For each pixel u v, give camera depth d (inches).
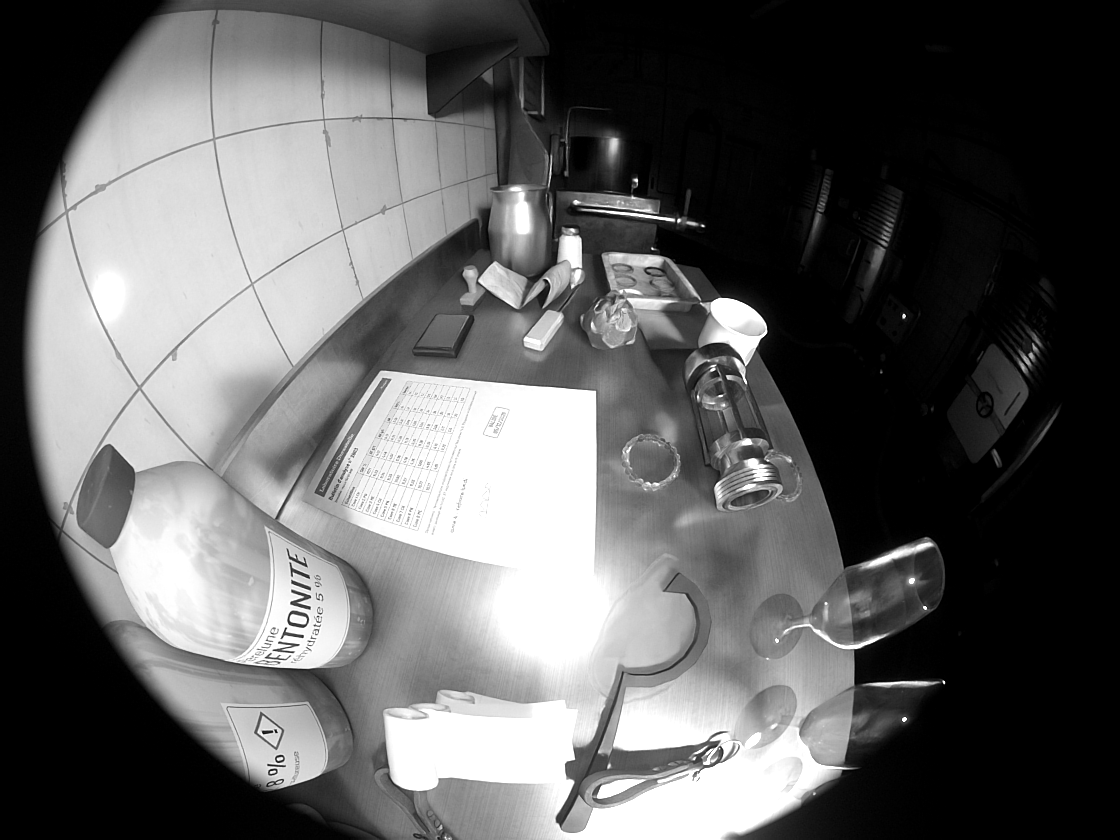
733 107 80.33
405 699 3.69
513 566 7.67
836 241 57.99
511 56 15.59
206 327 5.54
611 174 85.33
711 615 5.81
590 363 15.45
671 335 17.36
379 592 6.44
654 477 10.19
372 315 14.38
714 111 84.27
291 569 3.63
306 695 2.17
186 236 4.01
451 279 23.92
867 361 46.22
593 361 15.58
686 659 4.67
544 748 2.23
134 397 2.54
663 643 5.37
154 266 3.01
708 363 11.69
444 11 7.34
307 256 10.10
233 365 6.88
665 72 77.77
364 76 9.14
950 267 26.80
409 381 14.17
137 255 2.25
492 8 7.77
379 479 9.79
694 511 8.91
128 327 2.31
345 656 3.90
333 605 4.27
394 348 16.41
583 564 7.72
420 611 6.20
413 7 6.25
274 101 5.24
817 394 57.70
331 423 11.59
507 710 3.49
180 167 2.79
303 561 4.25
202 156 3.47
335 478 9.51
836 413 51.79
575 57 80.64
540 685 4.62
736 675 3.85
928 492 24.46
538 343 15.81
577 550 8.11
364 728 2.36
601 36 72.07
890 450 38.80
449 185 22.52
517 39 12.15
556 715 3.39
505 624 6.18
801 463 9.72
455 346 15.79
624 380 14.43
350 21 5.59
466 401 13.23
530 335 16.19
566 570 7.58
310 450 10.09
